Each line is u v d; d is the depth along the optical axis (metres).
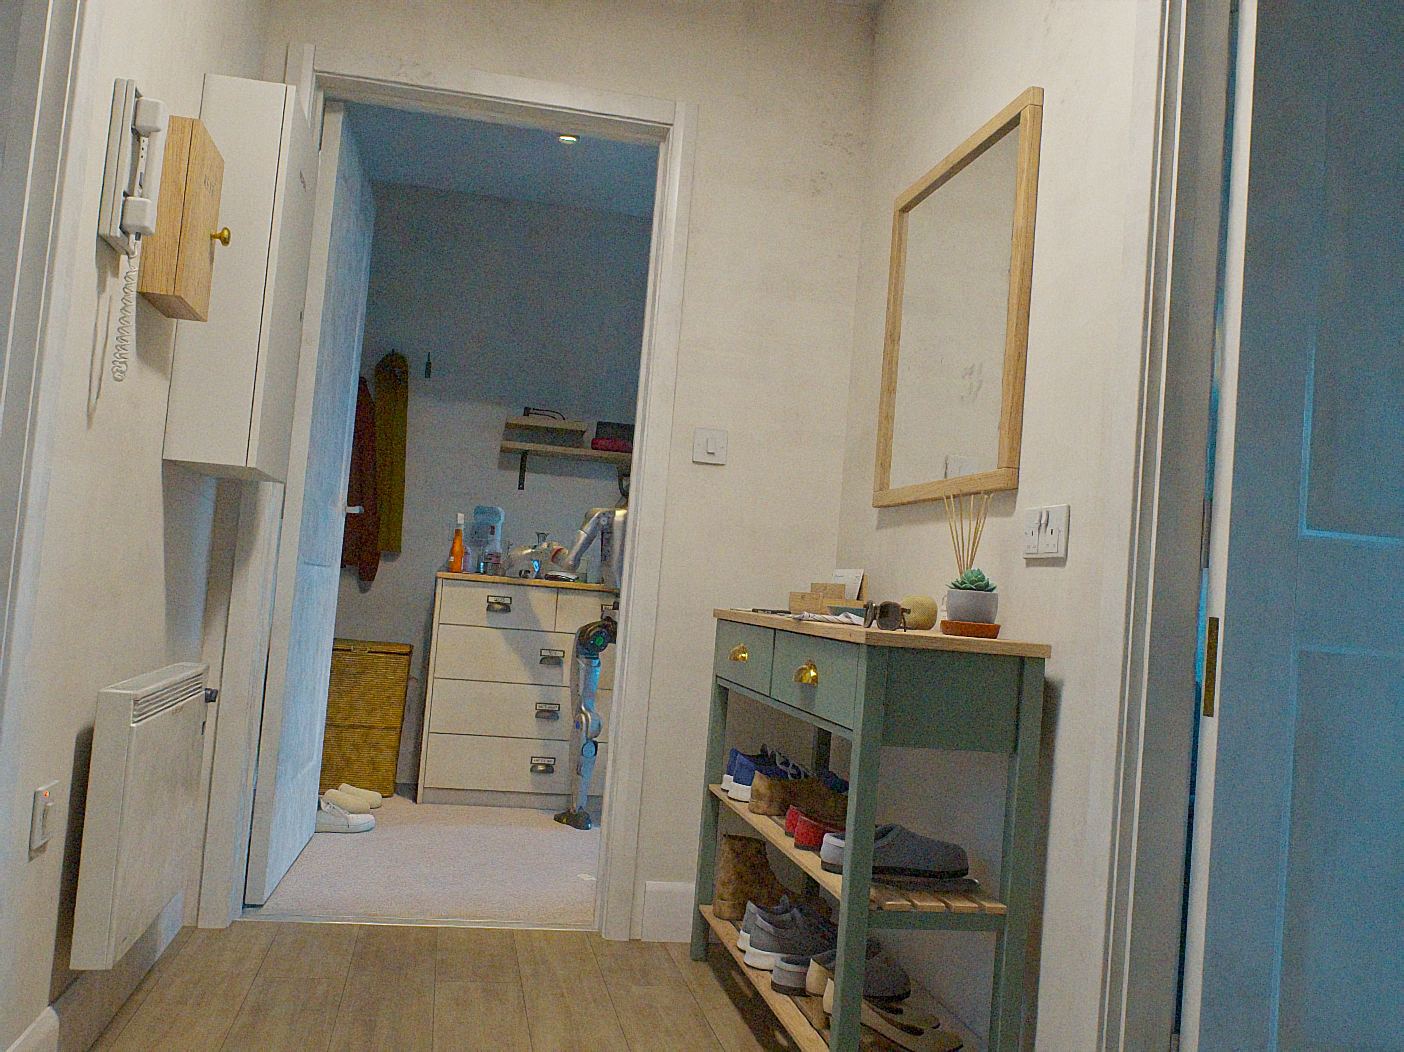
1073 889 1.854
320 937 2.825
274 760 3.027
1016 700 1.944
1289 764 1.744
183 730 2.283
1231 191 1.805
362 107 4.243
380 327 5.016
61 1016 1.910
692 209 3.130
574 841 4.102
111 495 1.994
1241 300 1.759
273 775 3.025
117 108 1.800
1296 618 1.754
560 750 4.638
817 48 3.213
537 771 4.595
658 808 3.051
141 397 2.121
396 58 2.984
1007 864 1.931
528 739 4.617
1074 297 2.025
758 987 2.328
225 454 2.325
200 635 2.821
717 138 3.150
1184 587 1.780
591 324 5.186
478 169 4.802
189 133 2.049
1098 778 1.784
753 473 3.133
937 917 1.900
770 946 2.430
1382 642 1.779
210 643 2.861
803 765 2.855
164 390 2.277
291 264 2.541
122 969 2.279
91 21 1.632
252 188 2.354
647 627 3.048
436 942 2.862
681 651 3.078
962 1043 2.064
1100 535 1.874
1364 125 1.812
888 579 2.771
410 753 4.953
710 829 2.906
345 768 4.559
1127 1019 1.723
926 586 2.545
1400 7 1.833
